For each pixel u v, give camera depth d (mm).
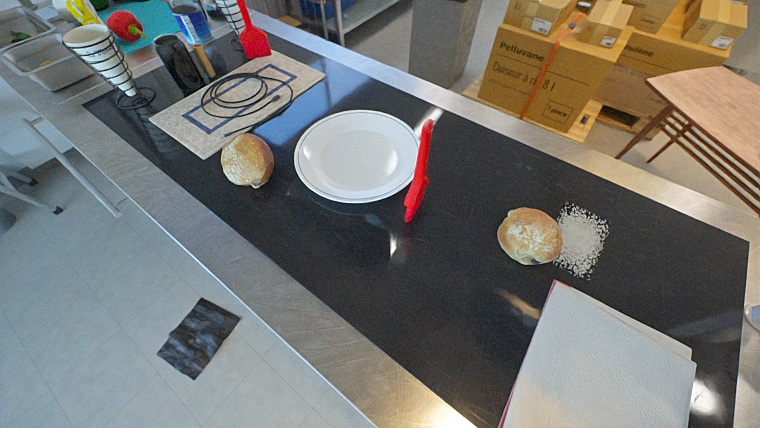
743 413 391
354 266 504
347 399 404
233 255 523
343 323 458
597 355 422
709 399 396
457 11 1789
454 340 439
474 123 701
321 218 558
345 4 2499
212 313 1344
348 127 682
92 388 1198
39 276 1463
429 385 407
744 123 1232
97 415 1148
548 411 386
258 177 561
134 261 1503
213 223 559
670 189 596
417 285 485
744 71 2150
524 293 476
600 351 425
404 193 589
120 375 1223
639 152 1895
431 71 2171
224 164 570
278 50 886
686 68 1622
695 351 428
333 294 478
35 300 1397
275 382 1205
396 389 409
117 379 1215
